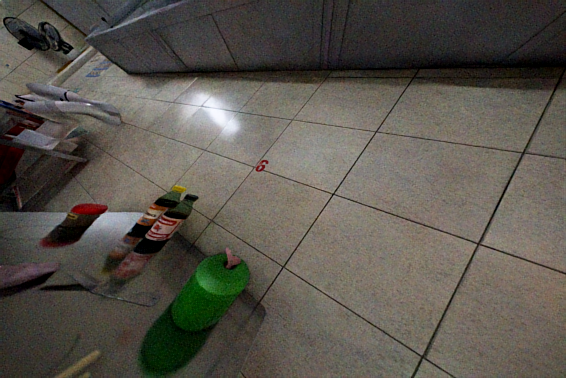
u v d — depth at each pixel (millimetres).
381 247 271
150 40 712
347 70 467
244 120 529
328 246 297
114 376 127
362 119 384
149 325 173
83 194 679
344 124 395
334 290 268
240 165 452
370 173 327
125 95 1020
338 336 244
